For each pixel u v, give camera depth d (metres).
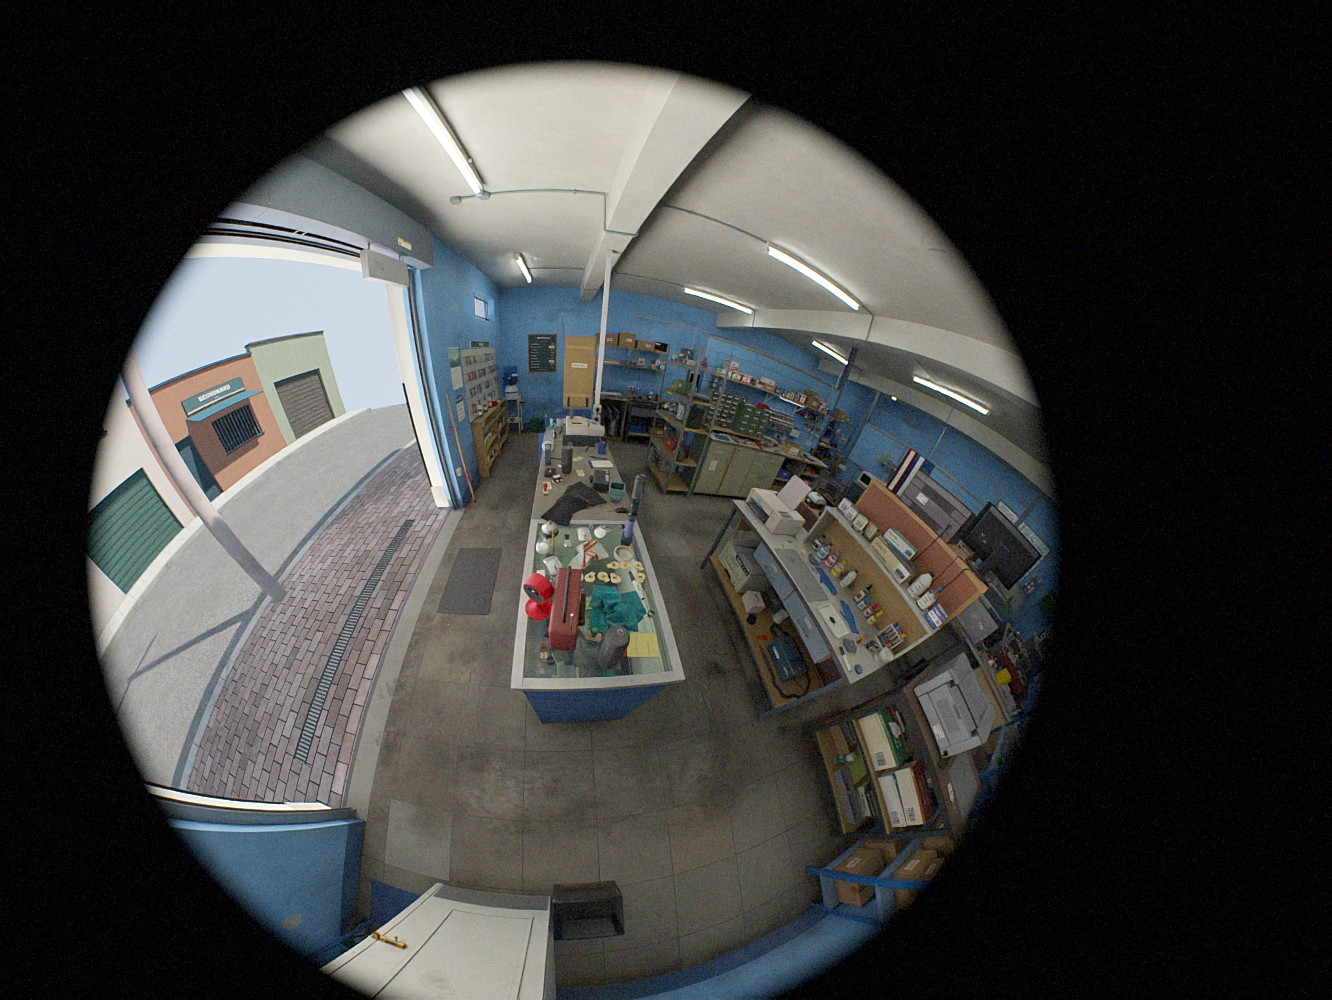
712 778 1.046
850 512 1.075
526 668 1.561
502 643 1.679
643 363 3.944
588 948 0.377
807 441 2.988
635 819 0.918
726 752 1.150
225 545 1.025
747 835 0.757
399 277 0.857
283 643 1.352
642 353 3.931
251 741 0.726
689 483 3.342
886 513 0.925
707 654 1.657
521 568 2.196
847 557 1.160
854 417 4.219
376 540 2.359
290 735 0.896
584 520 1.238
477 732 1.233
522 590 0.917
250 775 0.563
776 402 2.638
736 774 1.041
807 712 1.246
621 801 0.995
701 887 0.585
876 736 0.636
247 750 0.667
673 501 3.145
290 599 1.671
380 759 0.998
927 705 0.428
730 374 2.317
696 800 0.964
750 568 1.693
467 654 1.593
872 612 0.908
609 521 1.243
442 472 2.463
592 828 0.888
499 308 3.191
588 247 1.544
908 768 0.383
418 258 0.907
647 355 3.955
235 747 0.627
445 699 1.350
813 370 3.648
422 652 1.559
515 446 4.245
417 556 2.227
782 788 0.914
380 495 3.031
